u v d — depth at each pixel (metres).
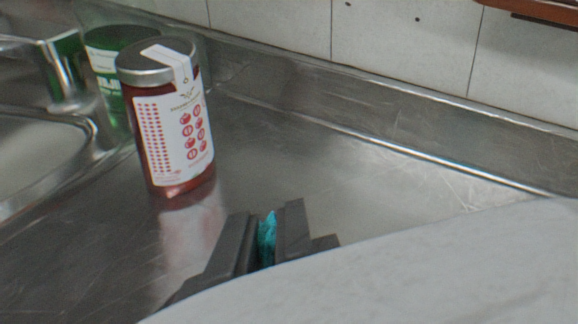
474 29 0.506
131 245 0.445
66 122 0.596
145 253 0.439
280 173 0.537
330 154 0.574
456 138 0.564
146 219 0.467
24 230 0.468
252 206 0.491
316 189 0.522
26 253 0.448
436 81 0.555
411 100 0.559
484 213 0.054
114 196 0.489
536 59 0.499
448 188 0.546
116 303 0.408
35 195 0.501
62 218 0.471
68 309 0.410
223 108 0.628
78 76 0.596
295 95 0.616
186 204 0.485
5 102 0.618
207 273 0.076
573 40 0.476
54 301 0.415
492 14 0.491
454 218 0.054
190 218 0.471
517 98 0.530
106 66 0.567
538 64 0.501
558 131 0.518
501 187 0.558
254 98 0.643
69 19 0.688
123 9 0.653
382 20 0.539
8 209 0.491
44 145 0.622
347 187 0.530
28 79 0.657
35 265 0.439
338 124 0.615
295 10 0.572
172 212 0.475
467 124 0.549
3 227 0.470
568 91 0.505
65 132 0.603
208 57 0.635
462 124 0.551
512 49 0.503
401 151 0.592
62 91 0.590
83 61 0.697
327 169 0.551
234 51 0.613
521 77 0.515
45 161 0.635
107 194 0.491
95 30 0.543
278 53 0.596
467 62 0.529
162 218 0.469
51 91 0.588
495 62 0.517
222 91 0.654
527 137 0.530
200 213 0.477
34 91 0.636
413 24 0.528
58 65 0.573
